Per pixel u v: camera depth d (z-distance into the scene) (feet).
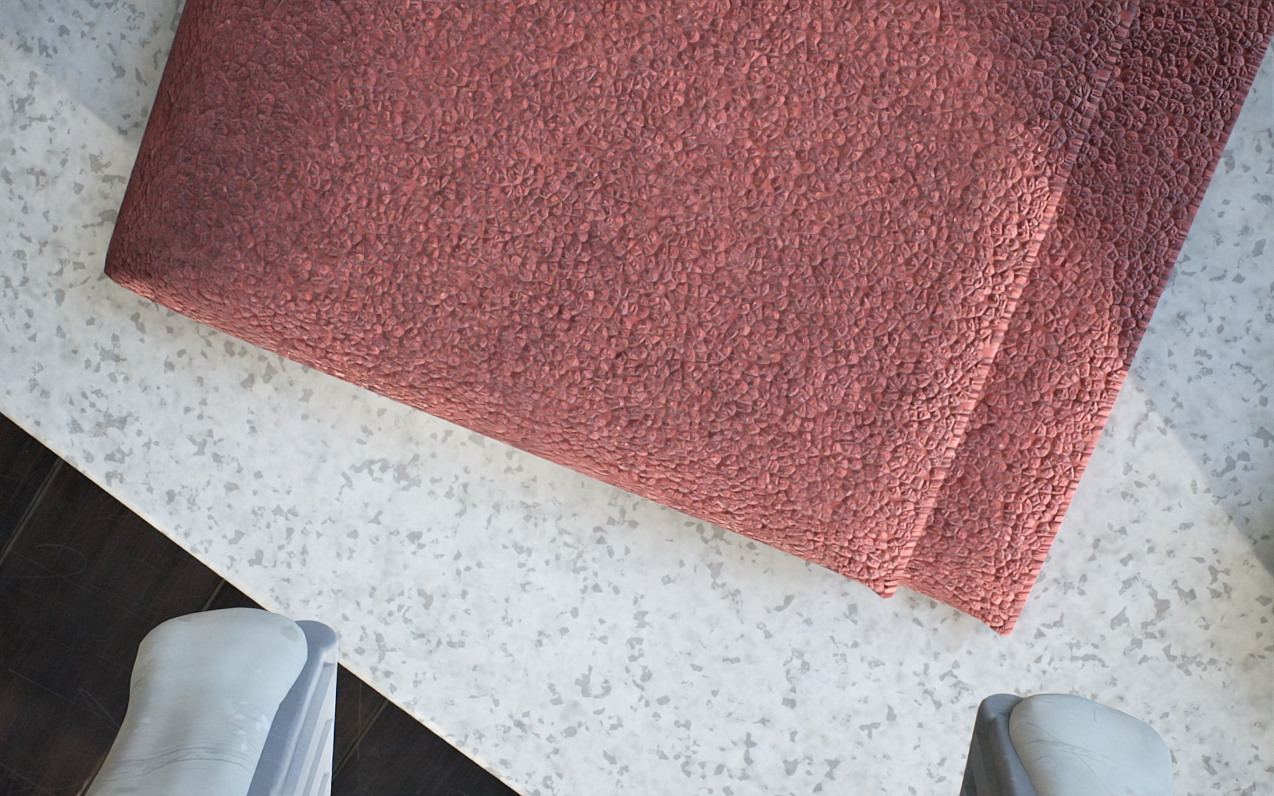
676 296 1.170
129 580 4.582
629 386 1.184
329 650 0.500
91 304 1.288
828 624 1.256
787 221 1.153
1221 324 1.189
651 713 1.283
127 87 1.259
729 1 1.134
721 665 1.271
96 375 1.296
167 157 1.212
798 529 1.189
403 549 1.287
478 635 1.290
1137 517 1.217
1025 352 1.180
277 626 0.496
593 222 1.169
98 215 1.277
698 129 1.150
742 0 1.133
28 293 1.293
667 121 1.152
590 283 1.176
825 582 1.252
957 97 1.126
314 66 1.178
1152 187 1.153
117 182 1.271
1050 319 1.175
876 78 1.131
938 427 1.160
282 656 0.485
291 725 0.469
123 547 4.569
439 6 1.159
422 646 1.297
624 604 1.273
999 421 1.190
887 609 1.249
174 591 4.570
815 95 1.138
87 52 1.259
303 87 1.181
